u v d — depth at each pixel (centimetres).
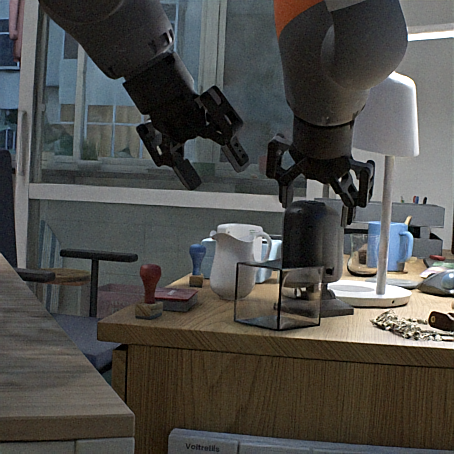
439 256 194.2
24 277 205.8
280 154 112.8
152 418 105.7
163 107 104.2
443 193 252.4
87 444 54.1
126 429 54.9
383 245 129.4
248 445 101.0
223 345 103.4
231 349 103.3
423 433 100.3
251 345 102.9
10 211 258.5
